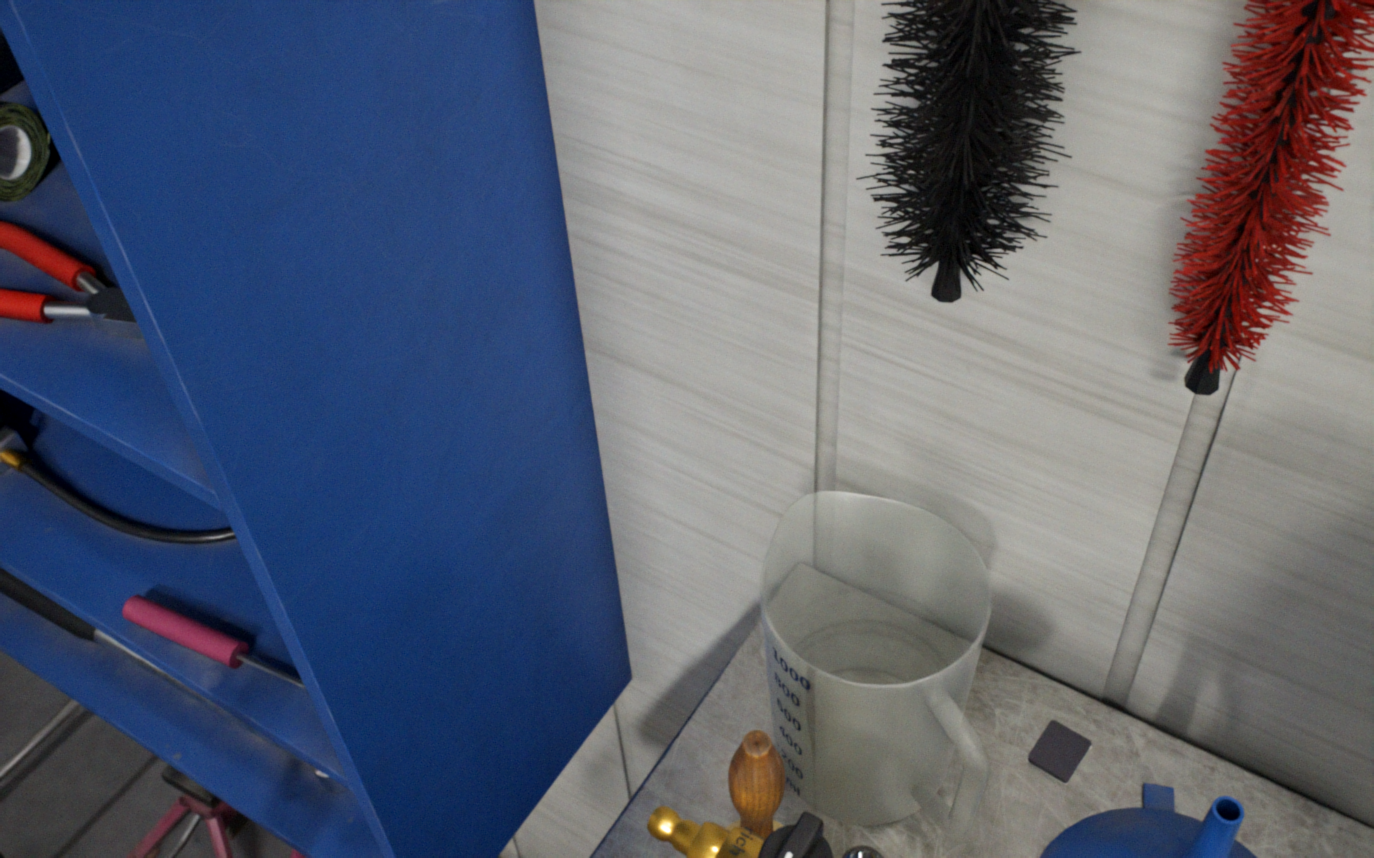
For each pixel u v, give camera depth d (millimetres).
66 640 1126
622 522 943
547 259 759
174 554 927
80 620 1109
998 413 671
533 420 809
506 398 774
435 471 738
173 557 925
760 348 740
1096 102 531
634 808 731
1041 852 705
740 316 732
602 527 944
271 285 578
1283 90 433
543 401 812
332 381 636
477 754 904
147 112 492
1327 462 580
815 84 602
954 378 672
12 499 968
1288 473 595
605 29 651
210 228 537
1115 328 597
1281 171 436
